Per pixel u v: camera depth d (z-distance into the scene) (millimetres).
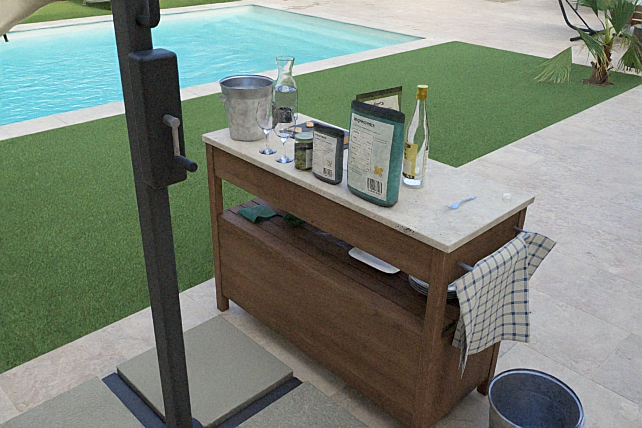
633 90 5980
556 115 5205
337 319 2041
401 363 1873
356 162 1767
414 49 7462
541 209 3575
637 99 5698
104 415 2008
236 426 2010
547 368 2341
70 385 2204
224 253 2456
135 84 1274
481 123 5002
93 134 4558
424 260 1668
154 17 1212
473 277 1615
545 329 2557
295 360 2351
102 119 4867
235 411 2063
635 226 3408
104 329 2496
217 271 2529
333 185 1891
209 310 2625
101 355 2352
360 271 2056
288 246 2195
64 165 4026
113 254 3038
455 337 1815
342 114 5104
